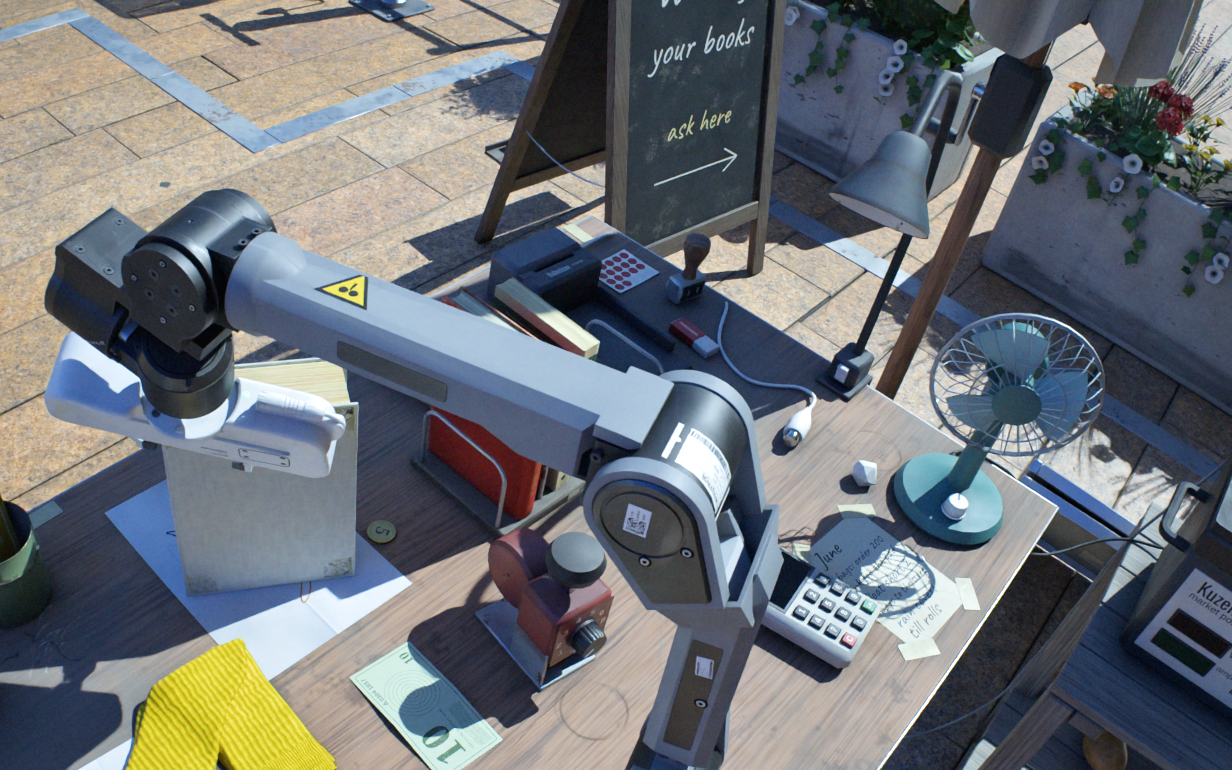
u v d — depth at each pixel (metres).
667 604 0.525
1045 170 2.697
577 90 2.375
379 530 0.967
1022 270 2.900
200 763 0.755
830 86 3.036
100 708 0.779
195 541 0.832
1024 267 2.892
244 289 0.528
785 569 0.985
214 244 0.534
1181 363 2.698
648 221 2.341
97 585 0.863
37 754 0.737
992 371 1.030
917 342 1.734
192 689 0.788
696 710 0.596
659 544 0.498
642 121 2.197
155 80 2.961
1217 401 2.671
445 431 1.006
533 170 2.523
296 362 0.812
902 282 2.832
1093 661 1.178
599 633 0.837
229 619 0.867
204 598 0.877
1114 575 1.293
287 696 0.825
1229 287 2.524
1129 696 1.146
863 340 1.219
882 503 1.115
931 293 1.667
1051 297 2.876
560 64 2.248
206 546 0.840
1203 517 1.140
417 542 0.969
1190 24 1.277
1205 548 1.060
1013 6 1.268
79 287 0.580
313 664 0.852
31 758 0.734
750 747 0.868
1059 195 2.732
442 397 0.520
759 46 2.378
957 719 1.669
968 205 1.558
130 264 0.533
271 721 0.796
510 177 2.463
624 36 2.047
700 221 2.479
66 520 0.906
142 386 0.620
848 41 2.908
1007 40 1.301
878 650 0.967
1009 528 1.120
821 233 2.942
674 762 0.642
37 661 0.796
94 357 0.652
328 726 0.813
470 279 1.276
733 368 1.233
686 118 2.295
